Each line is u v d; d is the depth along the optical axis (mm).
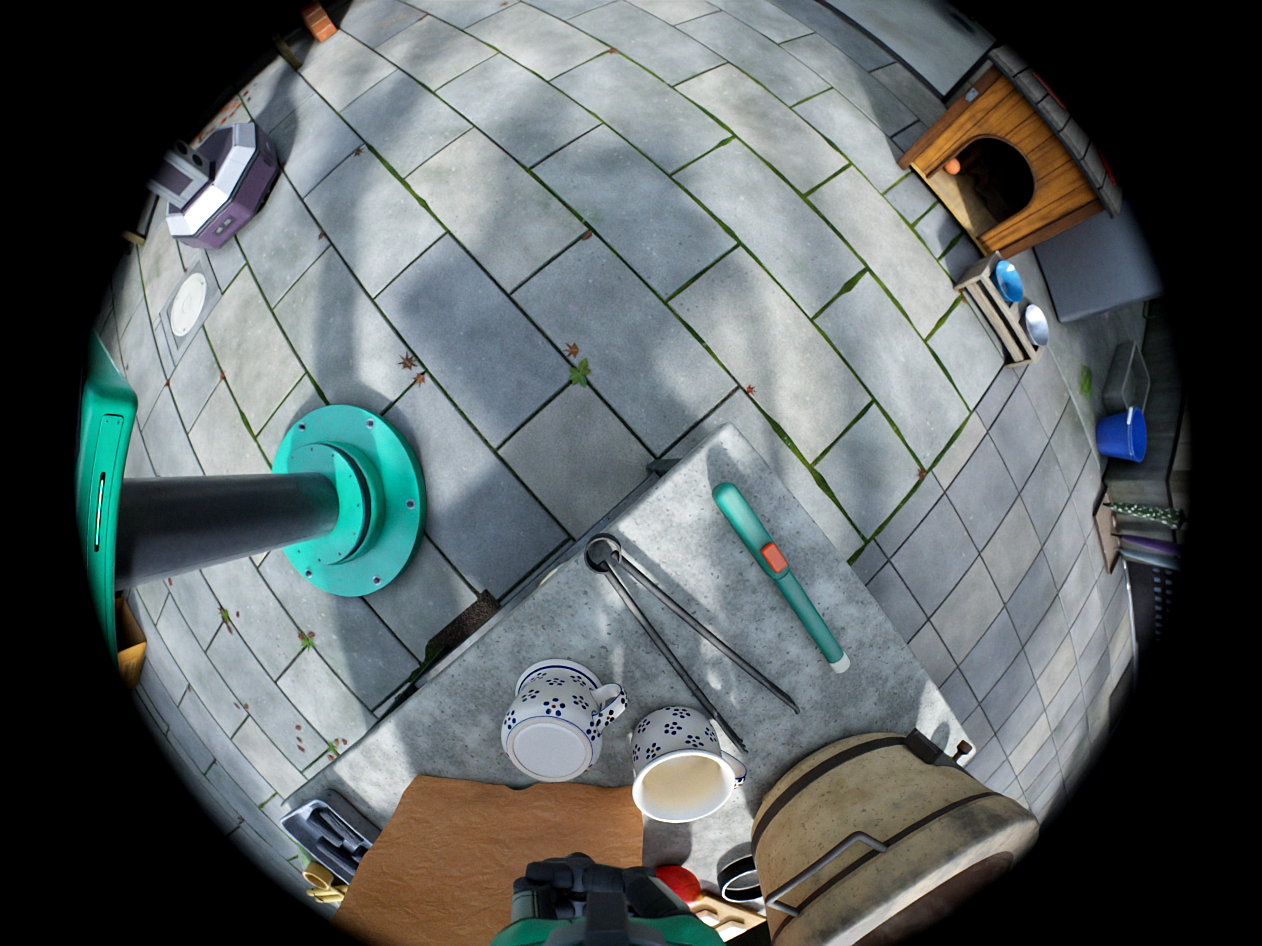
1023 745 1148
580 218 1052
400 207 1022
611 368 1054
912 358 1103
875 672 388
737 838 380
